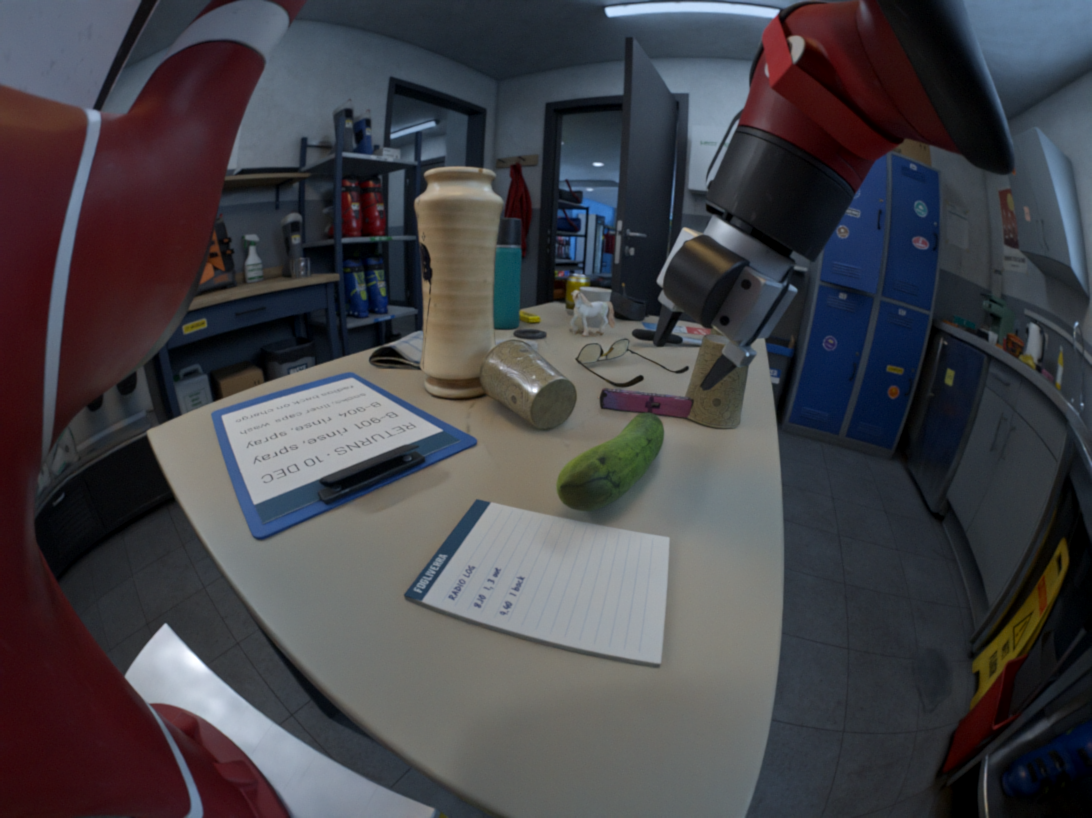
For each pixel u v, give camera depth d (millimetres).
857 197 1504
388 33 1643
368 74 1740
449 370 467
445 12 1500
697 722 144
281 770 142
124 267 68
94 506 739
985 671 412
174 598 774
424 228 411
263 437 357
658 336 286
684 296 214
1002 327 1042
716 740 133
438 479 327
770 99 148
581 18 1640
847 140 132
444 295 437
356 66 1639
